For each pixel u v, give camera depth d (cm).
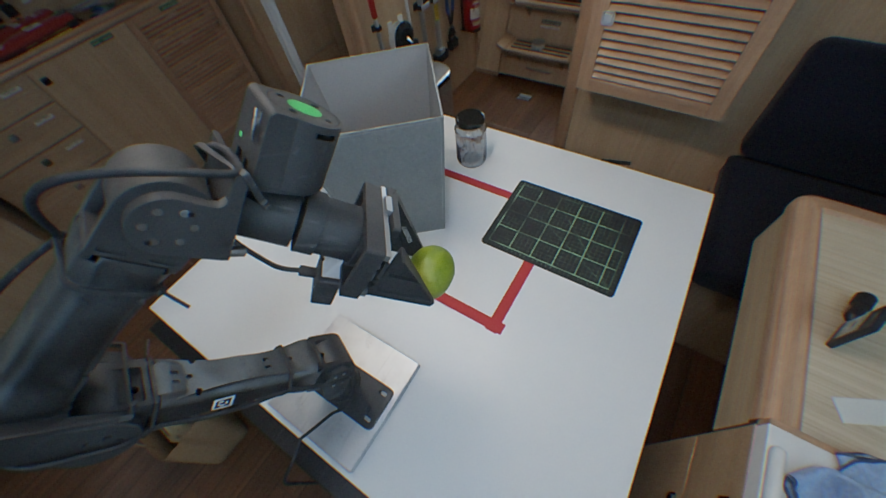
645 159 132.0
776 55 89.3
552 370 61.7
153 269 24.2
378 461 56.7
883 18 74.5
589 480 52.3
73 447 28.9
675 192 80.6
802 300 56.5
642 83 99.6
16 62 146.8
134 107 189.0
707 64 87.2
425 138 57.2
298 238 29.3
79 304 23.0
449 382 62.5
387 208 33.5
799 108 88.1
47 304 22.8
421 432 58.5
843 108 83.5
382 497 53.9
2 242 148.6
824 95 84.0
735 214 97.8
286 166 25.3
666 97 98.1
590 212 79.7
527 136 218.4
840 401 48.5
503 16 238.2
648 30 89.3
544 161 90.8
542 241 76.8
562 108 133.7
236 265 82.7
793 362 51.6
